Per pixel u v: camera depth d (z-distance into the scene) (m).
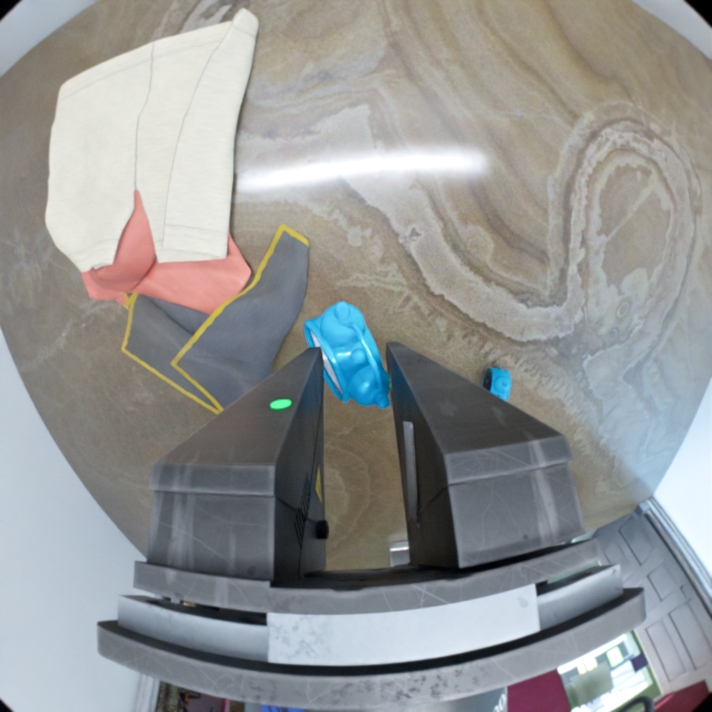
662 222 0.252
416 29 0.175
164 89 0.178
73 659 0.205
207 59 0.174
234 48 0.161
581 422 0.382
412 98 0.209
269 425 0.065
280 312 0.273
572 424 0.381
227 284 0.271
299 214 0.253
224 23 0.157
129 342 0.292
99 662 0.250
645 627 1.129
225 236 0.241
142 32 0.147
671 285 0.290
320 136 0.223
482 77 0.196
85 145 0.189
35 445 0.312
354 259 0.273
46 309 0.265
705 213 0.238
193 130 0.193
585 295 0.296
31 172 0.190
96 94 0.167
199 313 0.268
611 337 0.322
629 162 0.223
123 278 0.243
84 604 0.294
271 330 0.278
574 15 0.142
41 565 0.248
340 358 0.125
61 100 0.158
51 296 0.259
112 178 0.197
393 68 0.195
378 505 0.422
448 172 0.240
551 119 0.211
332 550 0.475
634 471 0.468
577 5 0.133
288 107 0.209
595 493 0.477
